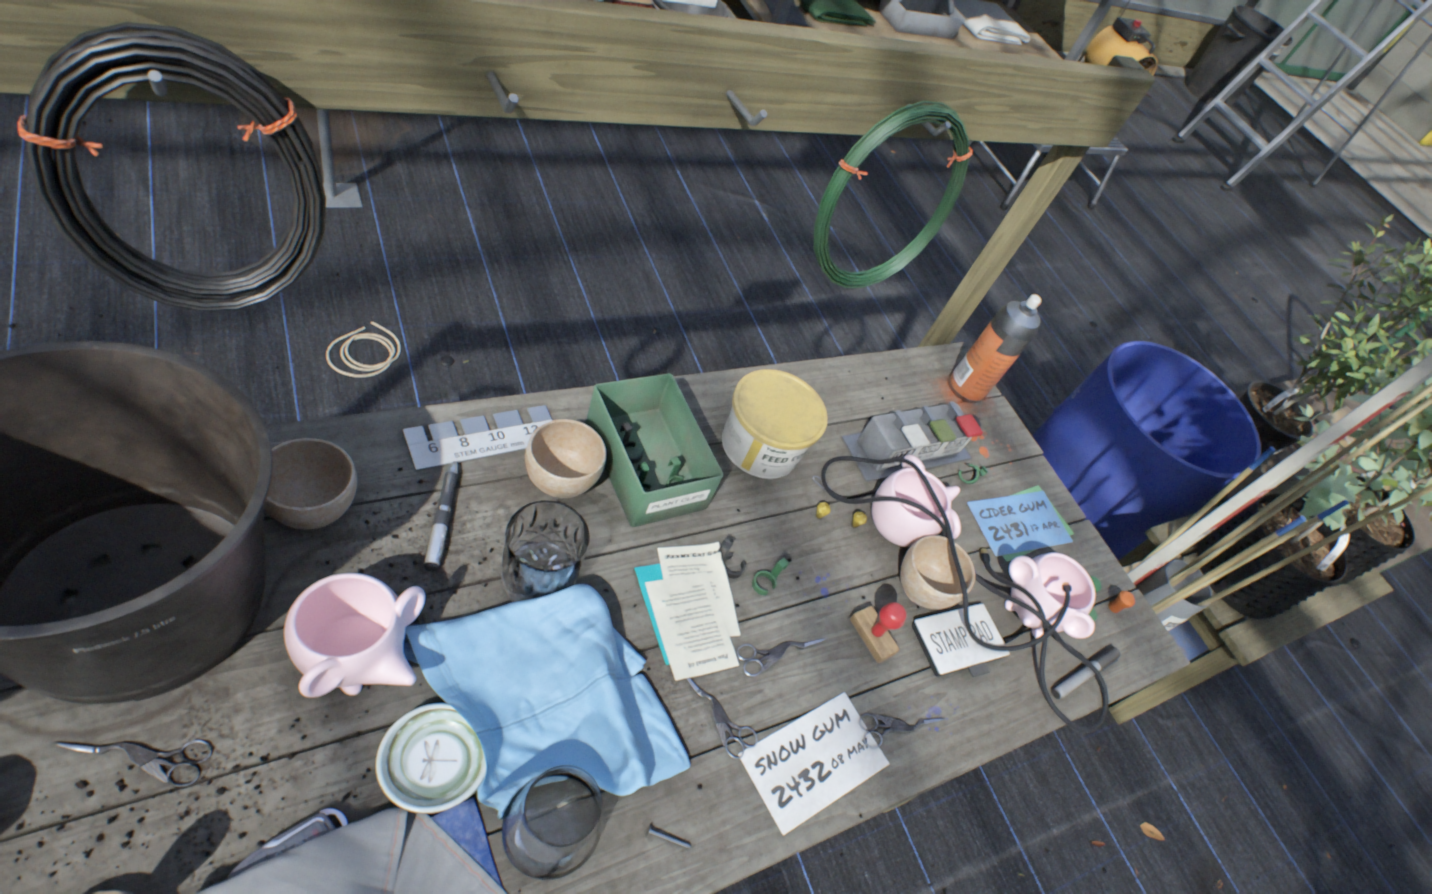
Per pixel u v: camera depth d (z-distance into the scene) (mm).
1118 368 2251
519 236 2384
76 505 746
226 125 2261
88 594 726
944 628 1008
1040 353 2913
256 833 672
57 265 1835
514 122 2699
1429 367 881
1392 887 2033
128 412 704
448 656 792
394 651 737
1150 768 2002
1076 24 4739
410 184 2363
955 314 1324
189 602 608
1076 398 2153
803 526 1050
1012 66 887
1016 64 889
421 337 2050
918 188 3327
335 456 842
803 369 1227
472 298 2182
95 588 731
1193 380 2235
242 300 648
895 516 1027
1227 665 1770
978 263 1261
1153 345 2190
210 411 696
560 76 680
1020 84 916
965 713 964
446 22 607
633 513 944
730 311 2495
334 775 714
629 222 2589
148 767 671
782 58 756
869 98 840
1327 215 4708
